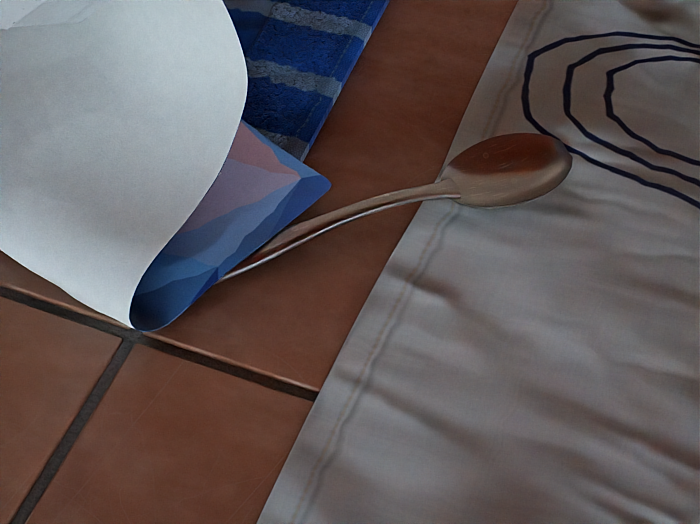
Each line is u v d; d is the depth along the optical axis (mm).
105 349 462
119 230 462
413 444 441
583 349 466
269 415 448
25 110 492
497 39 561
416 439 443
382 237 495
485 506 428
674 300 480
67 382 453
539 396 454
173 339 465
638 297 480
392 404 451
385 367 460
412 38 560
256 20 557
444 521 425
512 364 462
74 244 462
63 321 468
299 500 428
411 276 483
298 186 496
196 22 472
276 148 506
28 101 494
